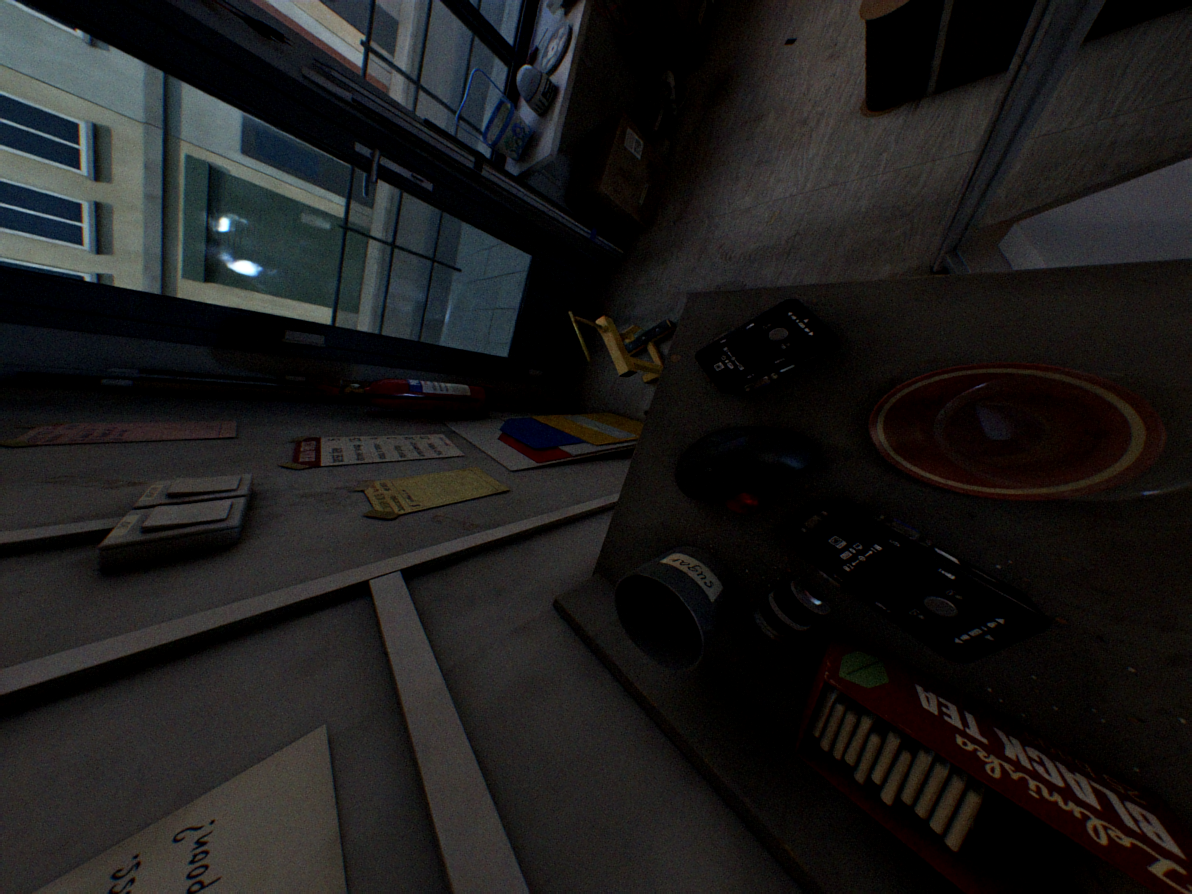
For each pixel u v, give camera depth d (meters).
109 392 0.733
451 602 0.312
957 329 0.187
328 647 0.246
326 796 0.167
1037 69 0.344
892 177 0.894
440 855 0.153
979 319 0.181
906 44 0.752
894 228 0.883
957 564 0.166
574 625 0.302
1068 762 0.144
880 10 0.701
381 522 0.422
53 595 0.248
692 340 0.311
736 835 0.183
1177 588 0.136
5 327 0.647
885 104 0.898
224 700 0.202
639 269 1.541
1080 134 0.679
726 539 0.274
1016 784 0.132
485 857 0.150
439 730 0.197
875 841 0.181
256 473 0.490
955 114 0.814
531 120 1.152
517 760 0.198
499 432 0.995
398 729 0.203
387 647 0.243
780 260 1.088
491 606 0.316
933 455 0.186
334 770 0.179
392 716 0.209
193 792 0.162
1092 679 0.149
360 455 0.630
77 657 0.200
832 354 0.229
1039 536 0.162
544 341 1.649
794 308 0.226
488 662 0.258
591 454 0.901
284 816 0.158
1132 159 0.634
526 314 1.502
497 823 0.162
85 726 0.178
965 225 0.625
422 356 1.238
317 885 0.141
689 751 0.213
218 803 0.158
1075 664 0.152
